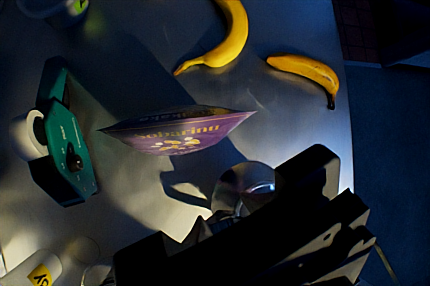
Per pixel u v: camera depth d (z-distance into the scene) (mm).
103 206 358
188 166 384
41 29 354
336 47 442
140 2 385
